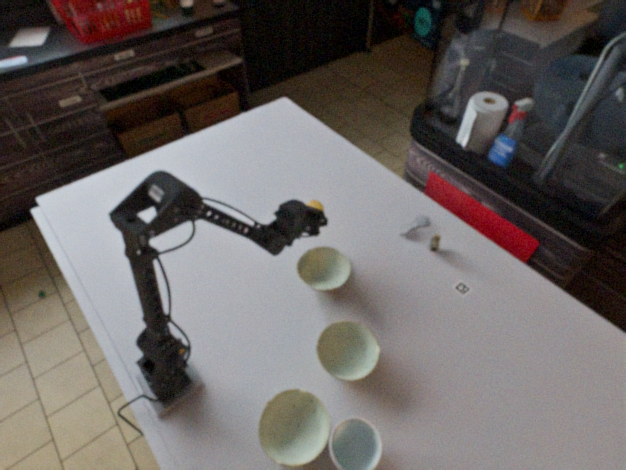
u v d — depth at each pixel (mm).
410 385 1026
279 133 1735
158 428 958
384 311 1166
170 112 2704
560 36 2189
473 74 1934
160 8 2324
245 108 2905
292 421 956
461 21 2357
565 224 1324
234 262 1279
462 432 955
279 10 3046
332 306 1176
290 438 932
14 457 1579
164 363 890
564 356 1081
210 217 849
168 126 2614
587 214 1312
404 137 2956
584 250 1339
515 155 1556
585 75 1623
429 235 1358
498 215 1540
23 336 1908
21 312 1992
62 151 2231
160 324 841
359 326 1075
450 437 948
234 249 1314
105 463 1564
